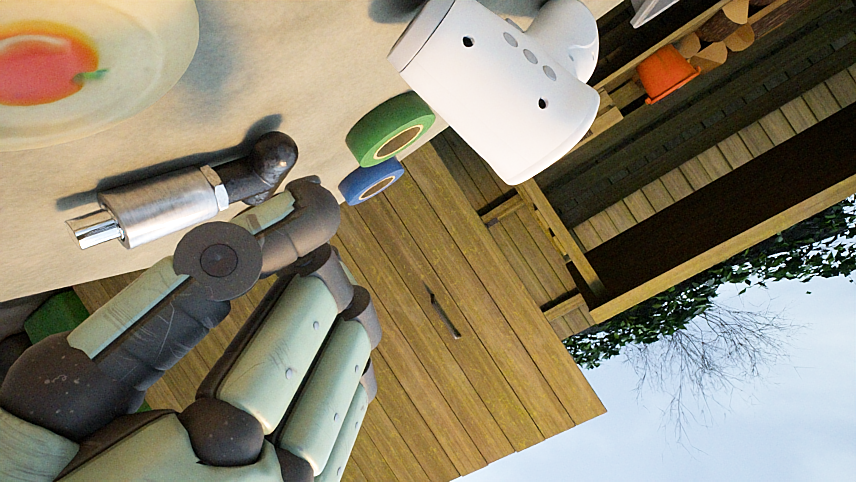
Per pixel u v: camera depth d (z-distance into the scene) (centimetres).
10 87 8.5
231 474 7.7
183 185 18.4
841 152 164.4
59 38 8.2
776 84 211.1
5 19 7.4
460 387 160.5
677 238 183.3
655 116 209.3
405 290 160.0
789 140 195.9
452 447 164.8
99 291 194.7
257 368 8.8
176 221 18.3
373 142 27.1
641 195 232.7
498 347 154.8
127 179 17.8
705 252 155.9
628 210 235.3
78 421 7.6
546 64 17.7
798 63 207.9
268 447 8.9
